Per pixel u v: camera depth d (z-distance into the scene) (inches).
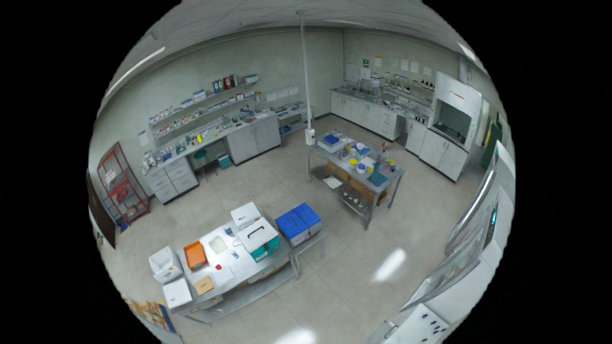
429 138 132.99
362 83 194.00
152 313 53.59
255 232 62.22
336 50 181.40
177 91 115.14
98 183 85.43
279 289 86.51
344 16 74.99
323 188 137.96
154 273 50.02
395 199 124.10
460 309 28.64
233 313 75.56
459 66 80.16
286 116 165.78
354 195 118.80
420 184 132.09
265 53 142.19
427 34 66.01
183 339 55.31
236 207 130.11
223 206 131.45
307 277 90.87
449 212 108.25
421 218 109.26
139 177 124.68
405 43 121.98
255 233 61.92
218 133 141.67
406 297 73.80
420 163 150.90
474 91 73.81
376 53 155.90
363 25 116.99
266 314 76.07
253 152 165.51
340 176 130.46
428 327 35.63
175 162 123.48
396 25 73.39
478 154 157.09
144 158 113.58
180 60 101.44
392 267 88.70
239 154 157.62
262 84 159.08
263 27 118.00
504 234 17.94
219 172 161.61
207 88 130.63
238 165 166.12
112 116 78.21
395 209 117.77
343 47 183.72
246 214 71.52
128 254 93.95
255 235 61.32
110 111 73.30
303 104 186.00
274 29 131.18
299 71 173.06
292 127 196.63
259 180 149.49
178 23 25.93
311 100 202.70
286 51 152.01
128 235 108.51
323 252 95.78
